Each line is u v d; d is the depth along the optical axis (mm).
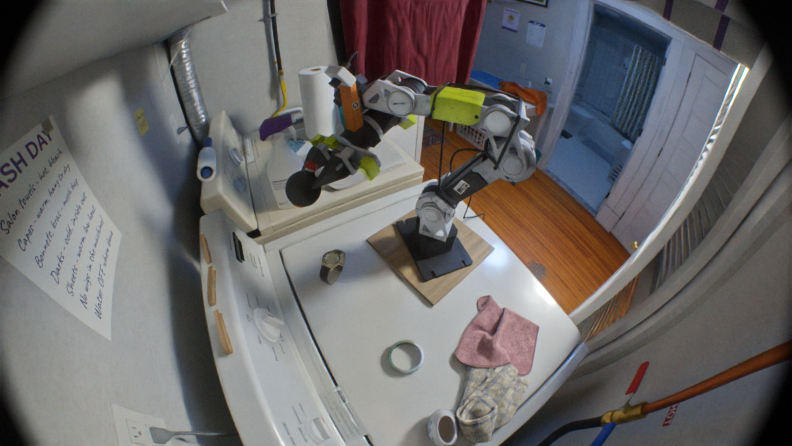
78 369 78
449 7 390
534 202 2128
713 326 115
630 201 1586
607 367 435
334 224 684
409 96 349
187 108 775
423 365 454
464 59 530
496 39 2128
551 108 2028
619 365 380
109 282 211
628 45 2030
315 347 474
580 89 3436
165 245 466
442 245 578
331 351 468
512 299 544
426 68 492
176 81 665
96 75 153
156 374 243
